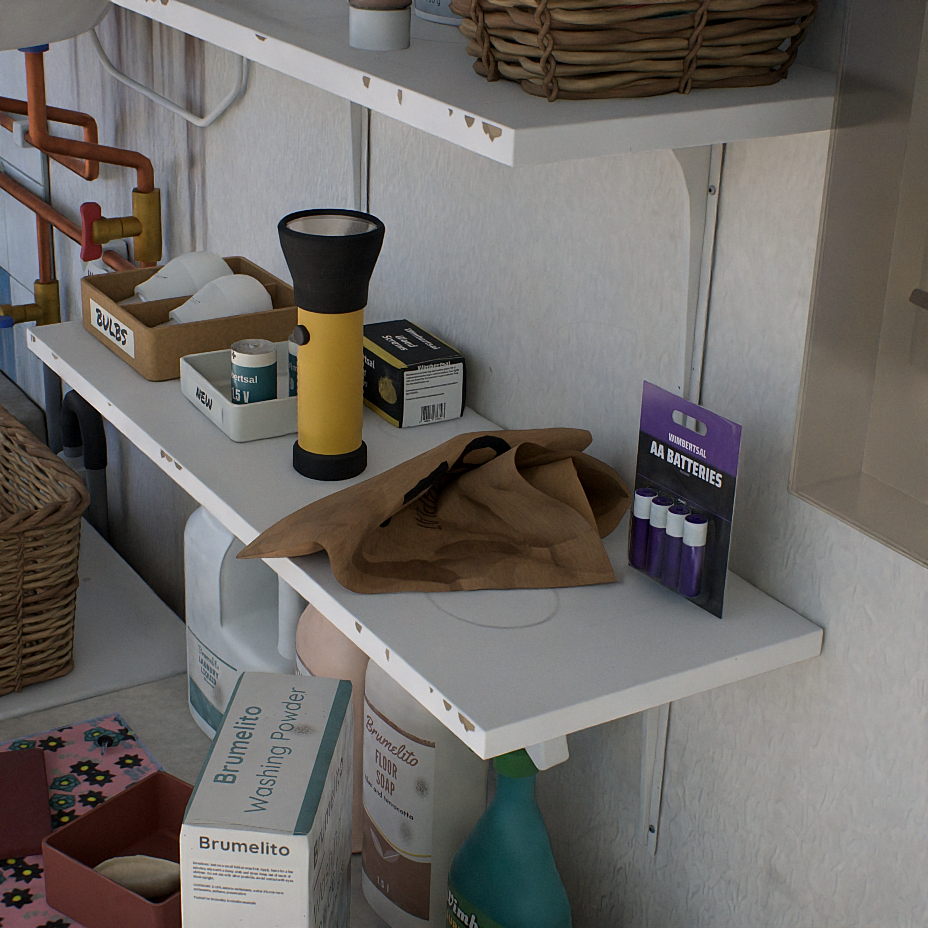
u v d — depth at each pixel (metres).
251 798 1.087
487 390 1.337
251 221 1.643
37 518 1.611
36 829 1.459
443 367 1.309
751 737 1.136
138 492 2.043
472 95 0.870
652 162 1.115
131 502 2.070
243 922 1.085
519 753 1.196
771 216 1.029
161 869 1.390
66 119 1.867
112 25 1.849
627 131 0.840
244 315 1.400
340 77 0.937
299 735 1.154
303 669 1.437
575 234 1.201
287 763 1.123
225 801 1.083
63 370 1.424
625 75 0.872
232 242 1.688
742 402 1.082
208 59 1.659
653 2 0.853
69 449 2.118
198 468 1.233
